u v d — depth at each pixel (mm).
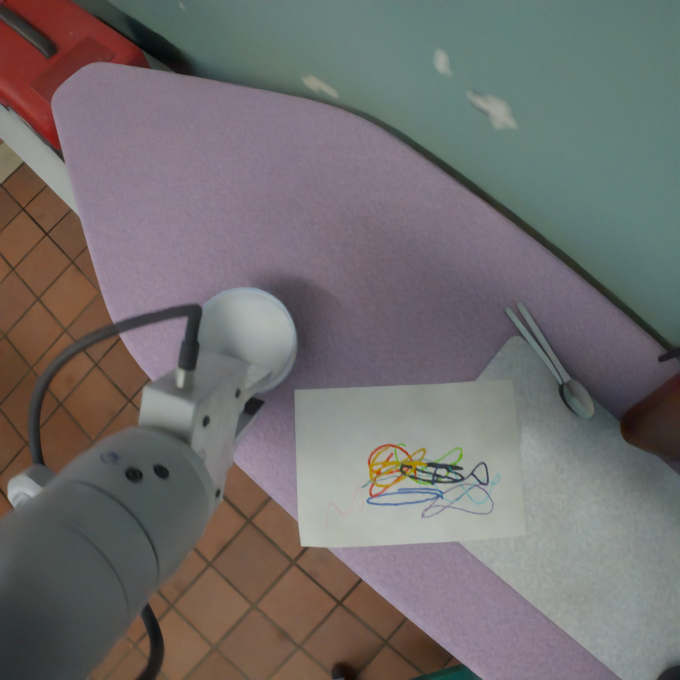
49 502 181
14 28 690
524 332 486
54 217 1517
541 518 444
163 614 1230
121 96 571
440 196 526
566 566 433
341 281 505
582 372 478
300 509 453
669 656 409
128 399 1370
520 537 441
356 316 496
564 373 469
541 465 456
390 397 476
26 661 148
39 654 148
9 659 147
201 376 291
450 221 519
